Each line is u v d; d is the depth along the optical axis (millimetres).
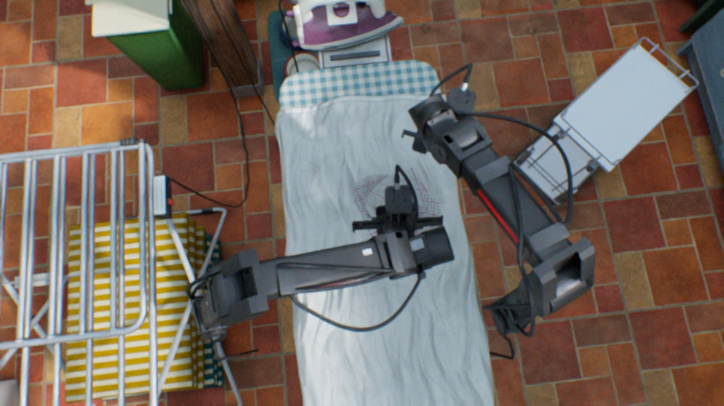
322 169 1149
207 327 910
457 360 1047
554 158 2080
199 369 1670
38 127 2151
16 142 2134
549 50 2243
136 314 1563
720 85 1976
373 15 1190
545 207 2071
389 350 1053
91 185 1179
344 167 1150
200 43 2192
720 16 1937
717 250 2027
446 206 1122
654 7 2298
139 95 2188
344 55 1231
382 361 1048
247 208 2066
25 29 2265
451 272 1088
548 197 2079
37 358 1923
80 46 2245
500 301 940
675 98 1711
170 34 1761
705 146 2134
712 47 1996
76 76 2209
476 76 2212
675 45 2250
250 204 2070
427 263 840
